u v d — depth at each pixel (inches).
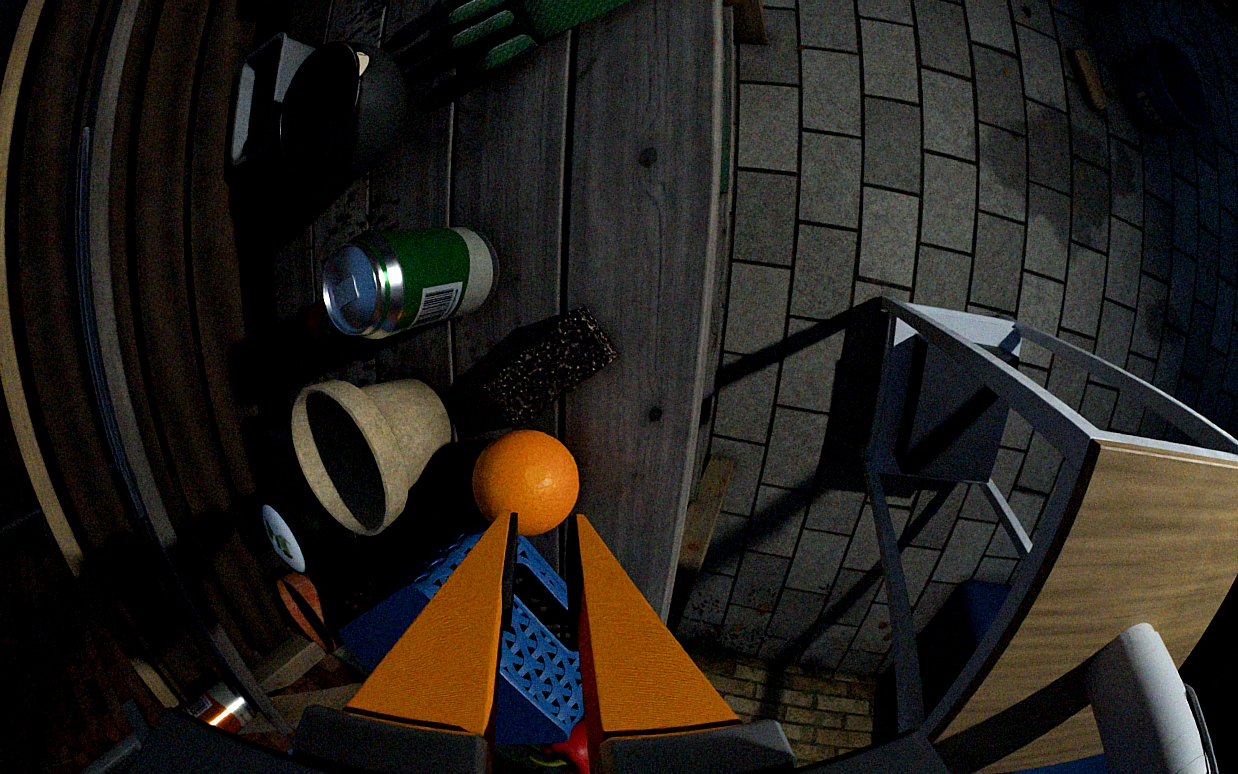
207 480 17.14
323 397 13.39
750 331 45.20
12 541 44.43
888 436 37.05
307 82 10.96
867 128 33.99
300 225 16.30
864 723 43.71
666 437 12.72
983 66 25.77
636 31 9.42
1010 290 32.42
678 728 2.36
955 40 26.07
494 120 11.71
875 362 40.94
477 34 10.14
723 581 55.46
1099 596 7.17
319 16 12.77
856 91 33.08
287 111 11.12
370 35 12.22
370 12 11.89
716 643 58.91
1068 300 29.31
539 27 9.50
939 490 41.20
